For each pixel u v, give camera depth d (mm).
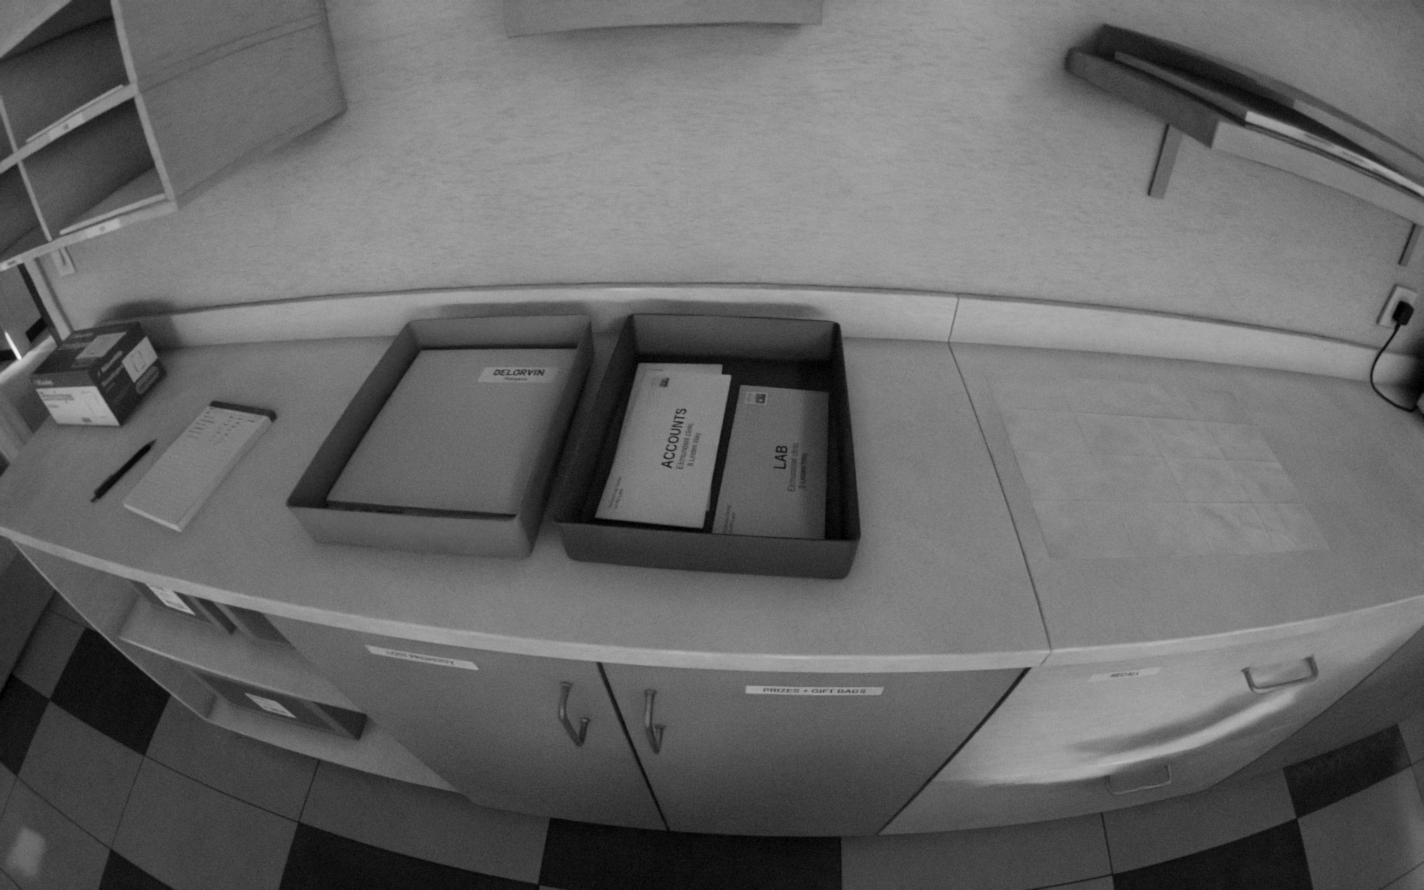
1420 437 644
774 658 482
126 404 719
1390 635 522
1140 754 726
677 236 746
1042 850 1033
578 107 637
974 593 516
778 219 722
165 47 333
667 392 717
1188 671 531
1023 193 668
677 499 596
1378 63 426
